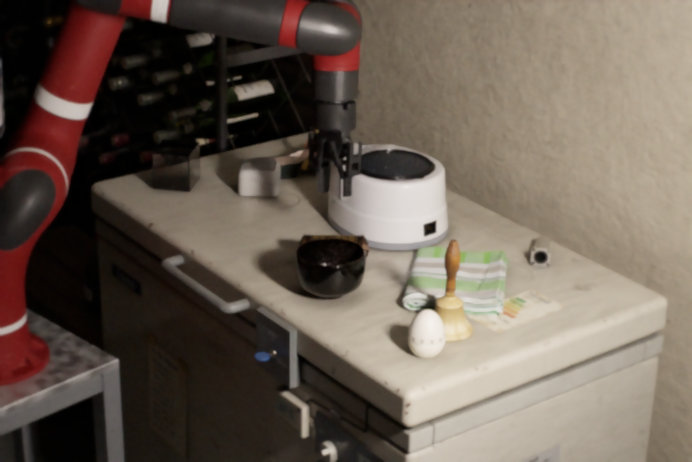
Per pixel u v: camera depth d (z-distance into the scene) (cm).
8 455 377.0
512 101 305.5
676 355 283.8
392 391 238.7
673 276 280.1
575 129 292.6
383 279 272.2
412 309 260.4
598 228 293.8
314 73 268.3
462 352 247.8
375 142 346.7
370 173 282.4
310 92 353.9
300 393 263.3
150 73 363.9
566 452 264.8
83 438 385.6
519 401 252.2
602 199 291.1
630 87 278.1
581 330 256.2
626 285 271.5
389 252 282.6
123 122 396.1
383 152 292.7
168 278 293.7
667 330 284.4
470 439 248.1
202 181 312.5
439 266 272.9
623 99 280.3
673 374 285.5
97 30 270.8
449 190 310.8
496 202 316.6
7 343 271.2
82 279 366.7
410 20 326.3
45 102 274.9
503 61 305.0
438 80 323.2
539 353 250.7
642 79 275.1
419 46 325.8
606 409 267.6
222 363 283.7
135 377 316.1
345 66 266.4
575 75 289.1
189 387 297.0
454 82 319.0
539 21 293.8
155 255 294.2
